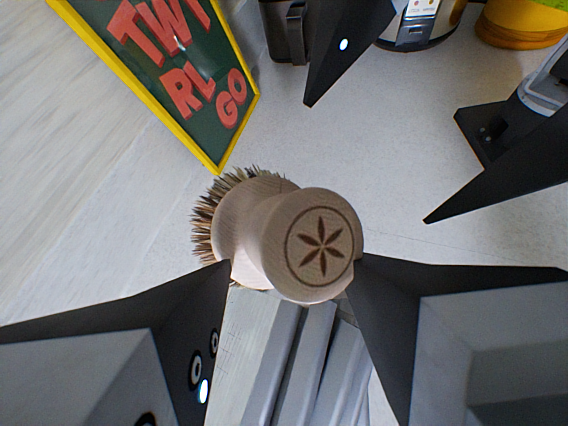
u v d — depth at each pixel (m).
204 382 0.057
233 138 0.443
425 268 0.057
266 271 0.064
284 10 0.442
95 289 0.300
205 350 0.061
